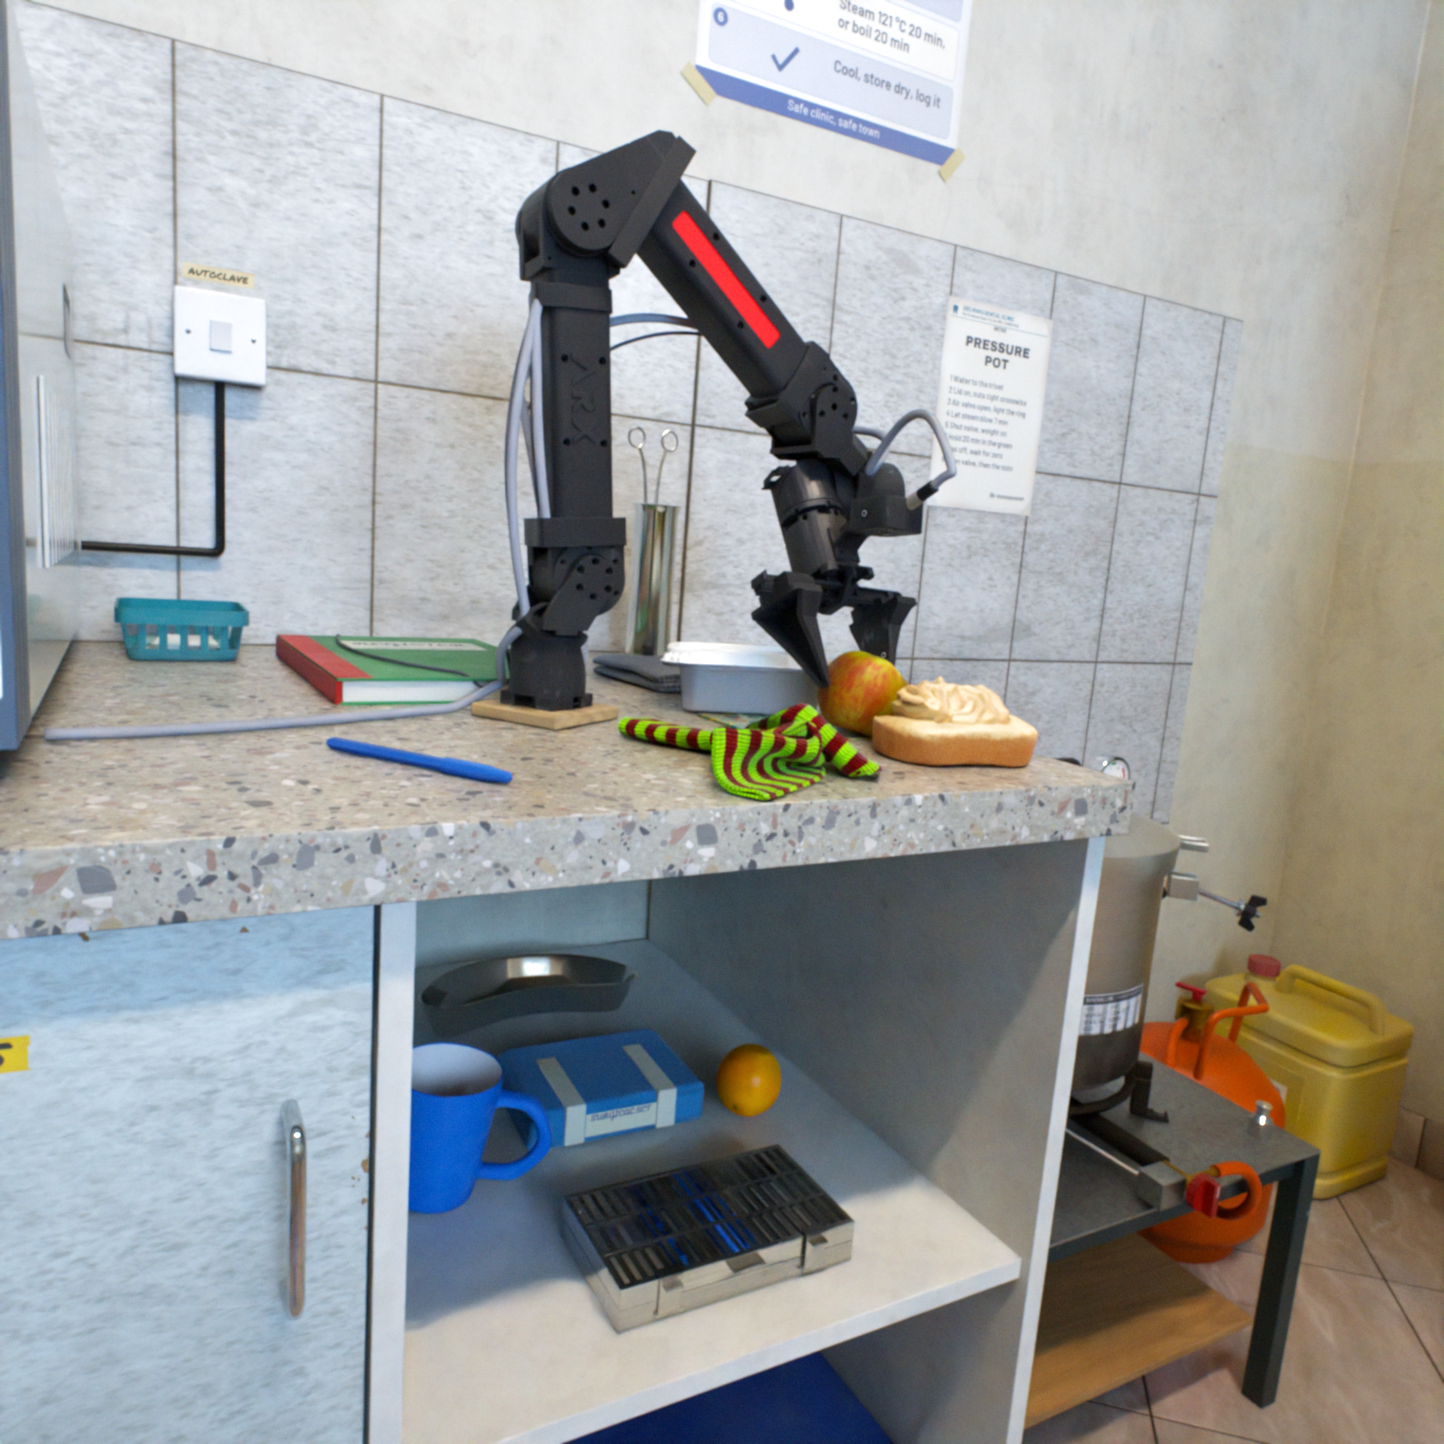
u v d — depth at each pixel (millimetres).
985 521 1631
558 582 803
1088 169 1620
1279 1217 1333
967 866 900
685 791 631
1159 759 1927
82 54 1006
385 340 1179
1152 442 1772
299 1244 514
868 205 1449
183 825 489
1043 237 1603
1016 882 850
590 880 570
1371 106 1903
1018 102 1537
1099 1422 1320
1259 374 1889
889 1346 1005
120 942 483
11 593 510
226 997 510
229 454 1126
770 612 864
